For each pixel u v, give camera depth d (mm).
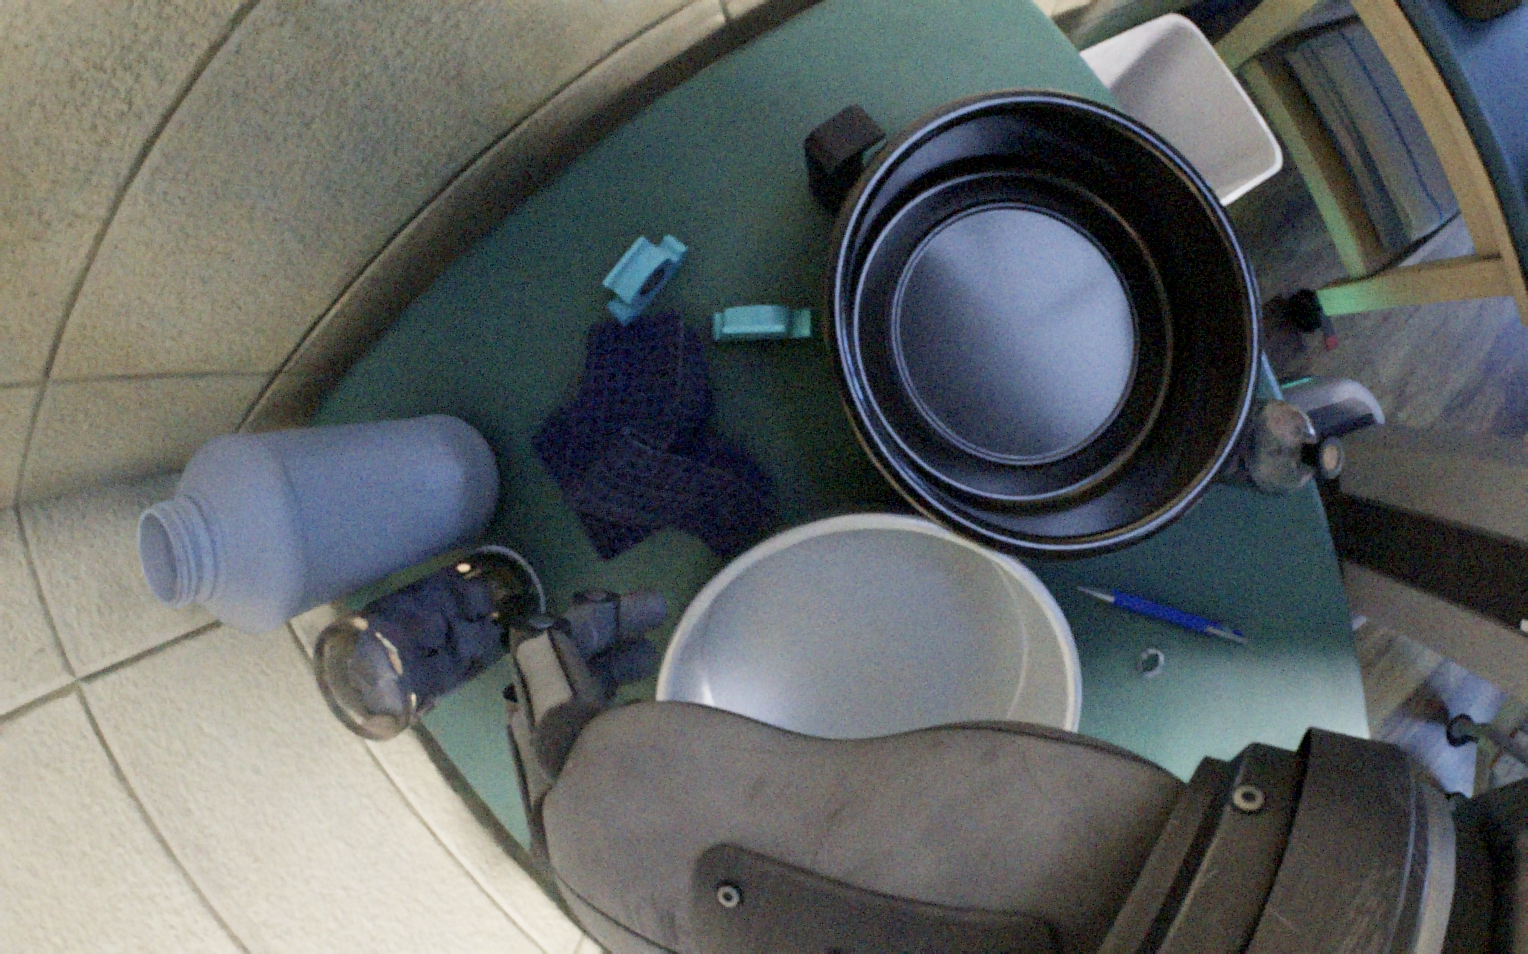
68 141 95
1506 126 219
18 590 171
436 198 334
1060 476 330
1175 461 276
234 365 312
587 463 326
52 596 198
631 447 286
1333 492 630
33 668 165
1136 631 340
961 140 264
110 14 72
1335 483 623
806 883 55
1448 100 267
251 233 234
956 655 353
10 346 126
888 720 363
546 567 374
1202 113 559
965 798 54
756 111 319
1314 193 615
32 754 140
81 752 177
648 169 330
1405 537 489
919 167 277
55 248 123
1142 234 298
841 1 302
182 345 253
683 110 322
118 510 276
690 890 61
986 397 329
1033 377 324
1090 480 330
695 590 365
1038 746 59
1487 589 344
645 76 350
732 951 58
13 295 113
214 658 312
